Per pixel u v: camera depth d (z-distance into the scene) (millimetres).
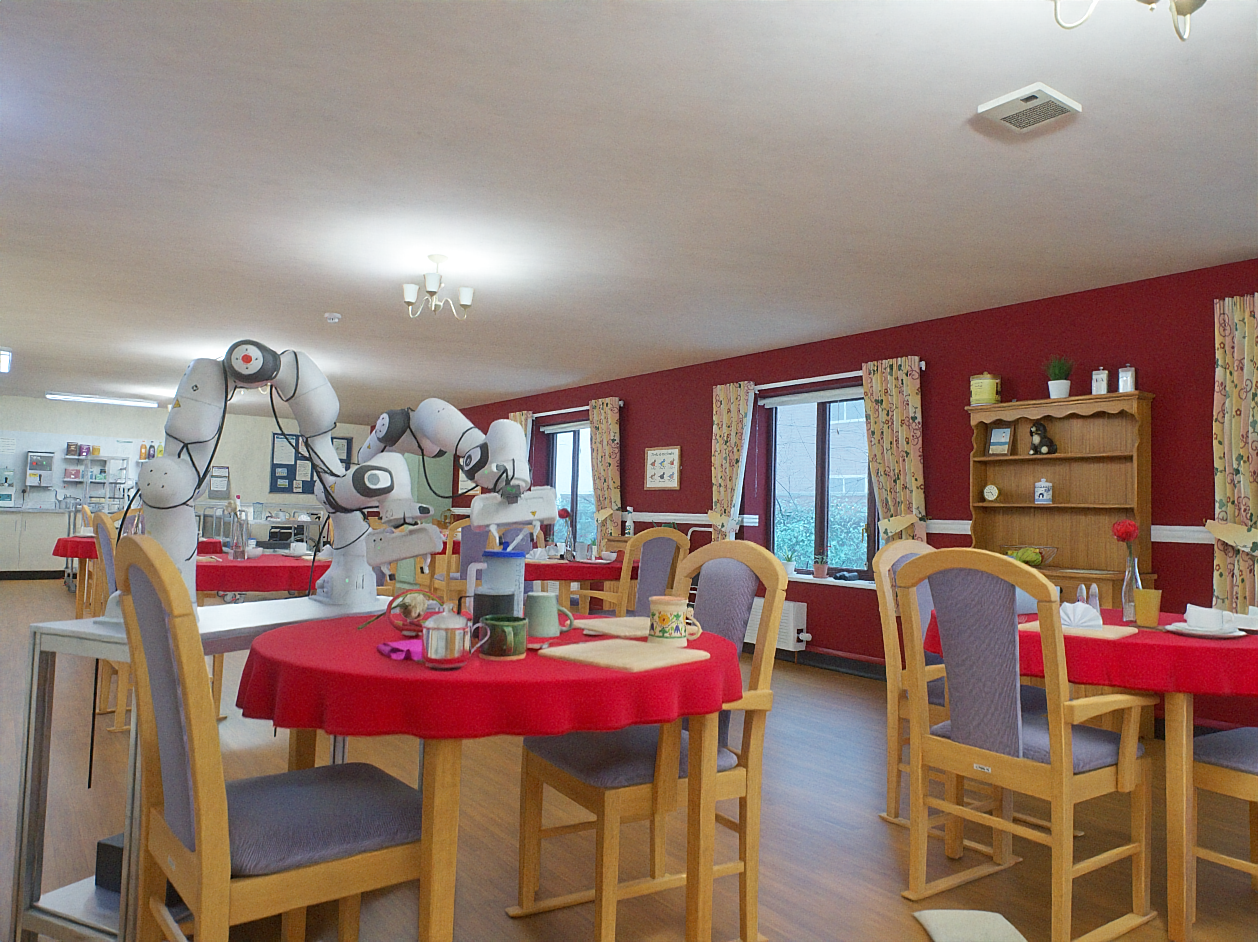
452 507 11534
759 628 2223
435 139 3154
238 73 2713
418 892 2401
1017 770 2245
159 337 7129
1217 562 4188
